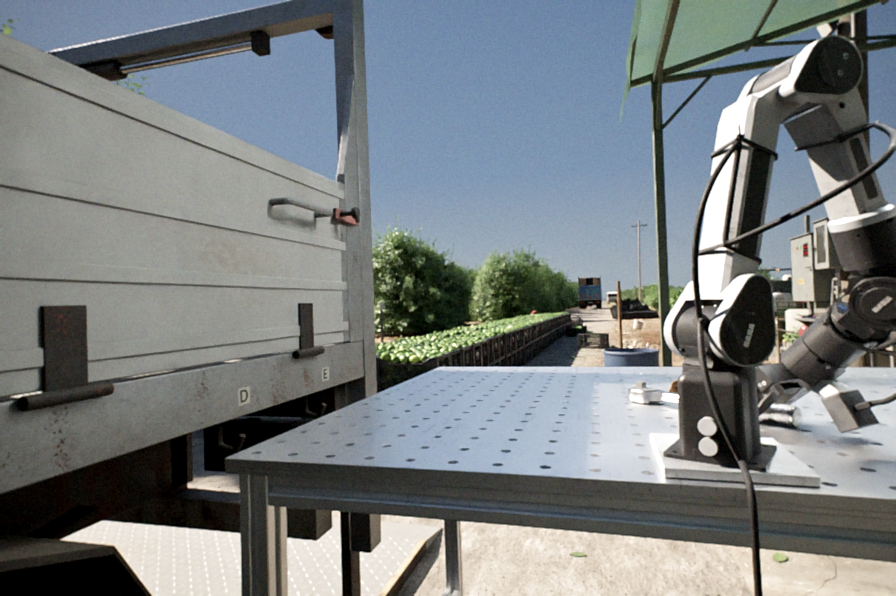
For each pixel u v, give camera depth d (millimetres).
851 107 545
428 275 16663
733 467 489
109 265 680
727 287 519
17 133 586
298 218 1109
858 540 456
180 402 787
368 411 866
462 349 4616
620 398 902
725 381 494
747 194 525
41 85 613
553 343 12106
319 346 1154
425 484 551
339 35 1414
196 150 838
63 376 616
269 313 1000
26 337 585
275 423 1379
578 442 632
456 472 541
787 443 603
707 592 1729
